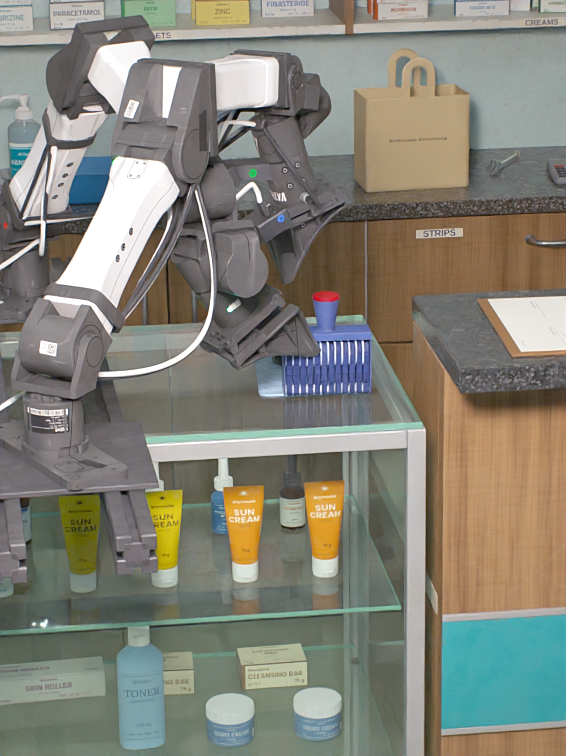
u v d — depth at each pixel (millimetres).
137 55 2528
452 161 4171
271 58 2519
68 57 2551
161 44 4368
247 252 2401
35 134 4154
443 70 4454
